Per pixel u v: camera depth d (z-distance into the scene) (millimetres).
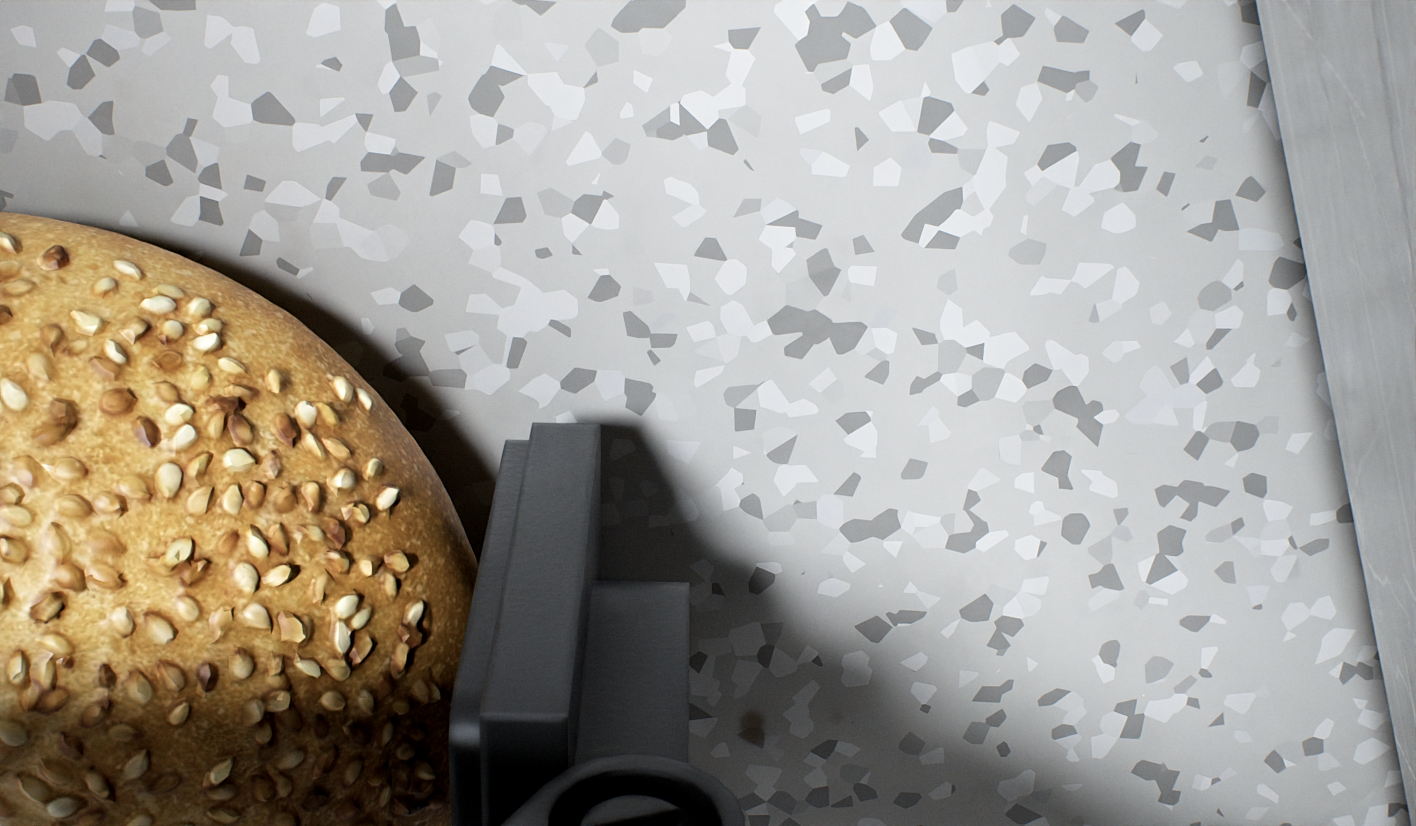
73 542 113
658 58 131
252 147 133
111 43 129
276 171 134
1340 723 163
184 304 123
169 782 117
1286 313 143
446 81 131
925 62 132
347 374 130
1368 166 101
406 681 127
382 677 125
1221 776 166
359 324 140
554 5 129
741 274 139
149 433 116
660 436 146
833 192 137
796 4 130
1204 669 160
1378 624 135
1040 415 147
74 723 114
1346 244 111
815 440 147
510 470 130
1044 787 165
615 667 119
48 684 113
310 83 131
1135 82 133
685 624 124
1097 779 165
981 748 163
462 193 135
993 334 143
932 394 145
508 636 108
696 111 133
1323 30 101
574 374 143
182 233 136
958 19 131
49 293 119
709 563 152
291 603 120
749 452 147
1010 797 166
